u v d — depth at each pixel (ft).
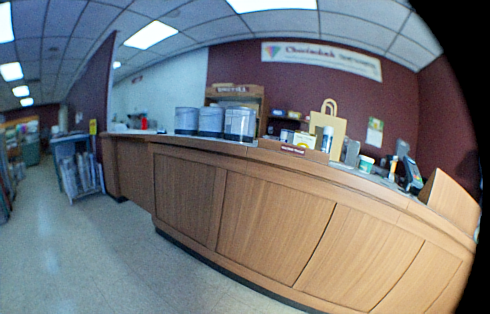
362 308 1.461
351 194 1.524
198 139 2.694
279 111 7.039
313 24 3.437
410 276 0.775
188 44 8.325
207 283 3.296
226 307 2.718
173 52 9.651
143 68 12.851
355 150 2.117
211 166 2.868
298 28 4.258
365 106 4.415
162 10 4.274
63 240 3.682
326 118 2.538
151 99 13.362
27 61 3.869
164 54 9.949
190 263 3.844
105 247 3.895
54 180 8.090
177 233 4.018
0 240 2.384
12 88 5.840
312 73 5.625
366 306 1.403
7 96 6.546
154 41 7.608
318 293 2.097
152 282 3.153
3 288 1.248
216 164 2.745
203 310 2.638
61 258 3.052
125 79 15.284
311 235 2.053
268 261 2.647
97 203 6.109
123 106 16.734
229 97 8.044
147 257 3.854
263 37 6.204
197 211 3.401
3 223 3.106
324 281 2.001
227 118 2.567
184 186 3.433
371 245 1.404
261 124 7.338
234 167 2.552
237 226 2.877
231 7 3.980
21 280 1.825
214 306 2.738
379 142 4.446
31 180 7.712
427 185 0.673
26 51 2.841
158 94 12.642
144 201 5.069
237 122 2.453
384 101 3.494
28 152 10.342
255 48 6.842
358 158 4.976
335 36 3.451
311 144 2.329
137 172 4.872
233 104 9.029
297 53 5.574
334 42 3.940
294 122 7.255
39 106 16.414
